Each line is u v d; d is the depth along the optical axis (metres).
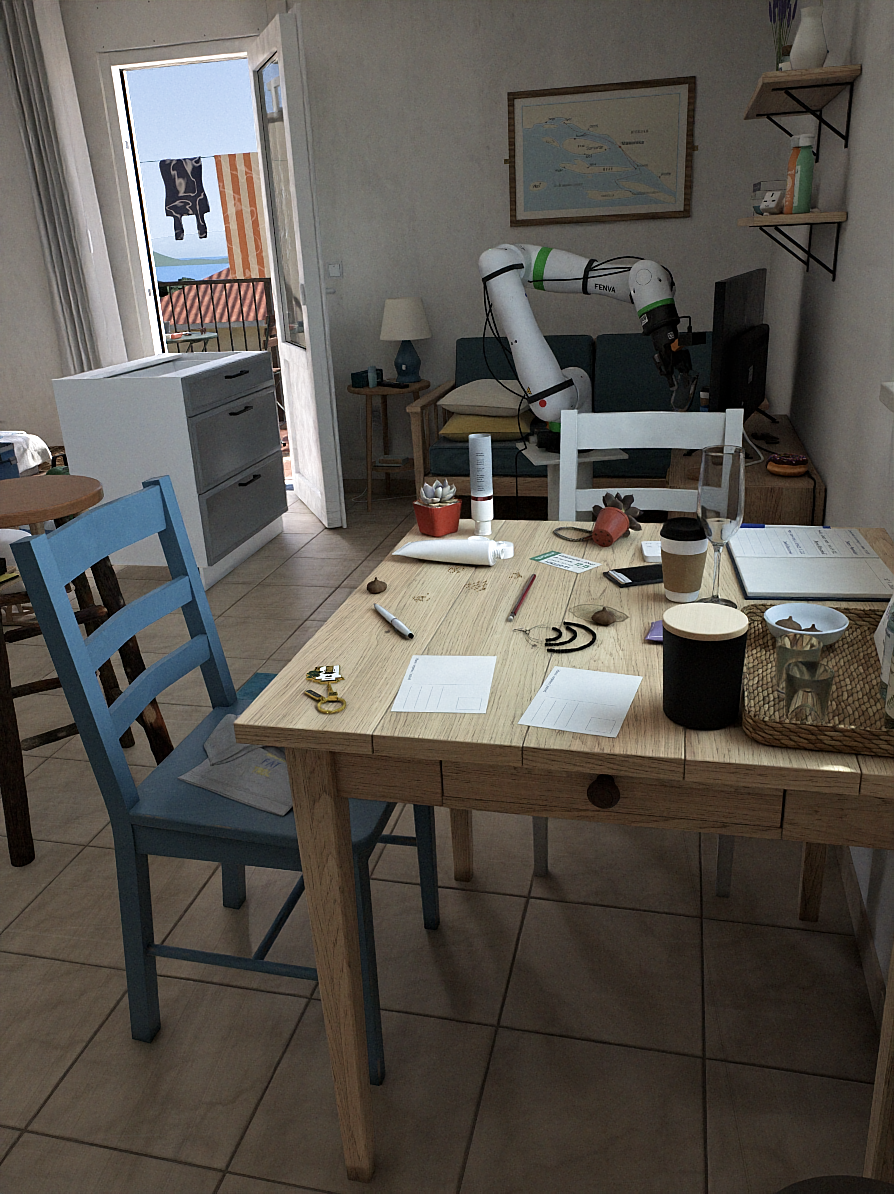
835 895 1.831
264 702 1.067
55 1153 1.384
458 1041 1.542
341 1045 1.225
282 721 1.022
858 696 1.000
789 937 1.729
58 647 1.315
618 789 0.972
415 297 4.466
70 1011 1.643
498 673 1.109
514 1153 1.348
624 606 1.287
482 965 1.700
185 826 1.370
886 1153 1.079
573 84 4.060
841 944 1.706
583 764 0.940
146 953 1.503
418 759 1.049
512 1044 1.530
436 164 4.307
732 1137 1.355
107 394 3.433
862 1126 1.362
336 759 1.075
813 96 2.382
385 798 1.079
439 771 1.048
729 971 1.657
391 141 4.317
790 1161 1.316
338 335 4.702
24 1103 1.468
